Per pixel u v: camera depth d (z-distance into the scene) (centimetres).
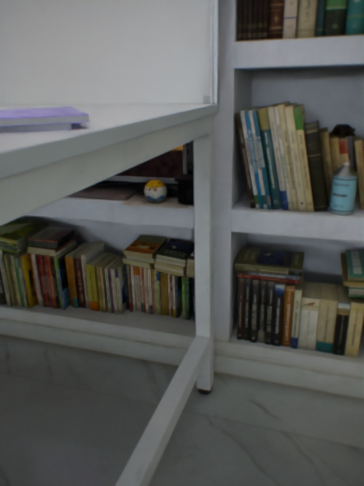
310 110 143.8
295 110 117.3
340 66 123.5
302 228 125.8
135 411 134.8
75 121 56.4
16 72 129.1
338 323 134.8
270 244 164.1
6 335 177.5
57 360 160.6
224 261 137.1
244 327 146.1
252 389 143.1
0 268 170.6
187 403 137.6
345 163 119.5
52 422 131.2
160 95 117.7
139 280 163.0
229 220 131.8
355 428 126.2
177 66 113.6
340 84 138.4
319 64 110.0
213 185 119.6
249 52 114.0
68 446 122.4
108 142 58.1
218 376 149.8
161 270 157.9
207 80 112.4
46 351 166.2
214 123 123.2
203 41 109.5
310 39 108.7
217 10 104.2
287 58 111.8
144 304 165.4
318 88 140.8
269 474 112.2
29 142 45.1
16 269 167.9
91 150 54.1
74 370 154.8
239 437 124.0
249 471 113.2
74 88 125.0
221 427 127.7
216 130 123.7
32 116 55.0
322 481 109.9
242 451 119.3
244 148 124.9
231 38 114.2
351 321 133.2
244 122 122.4
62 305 169.7
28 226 176.3
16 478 112.8
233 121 122.1
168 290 160.4
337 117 142.0
